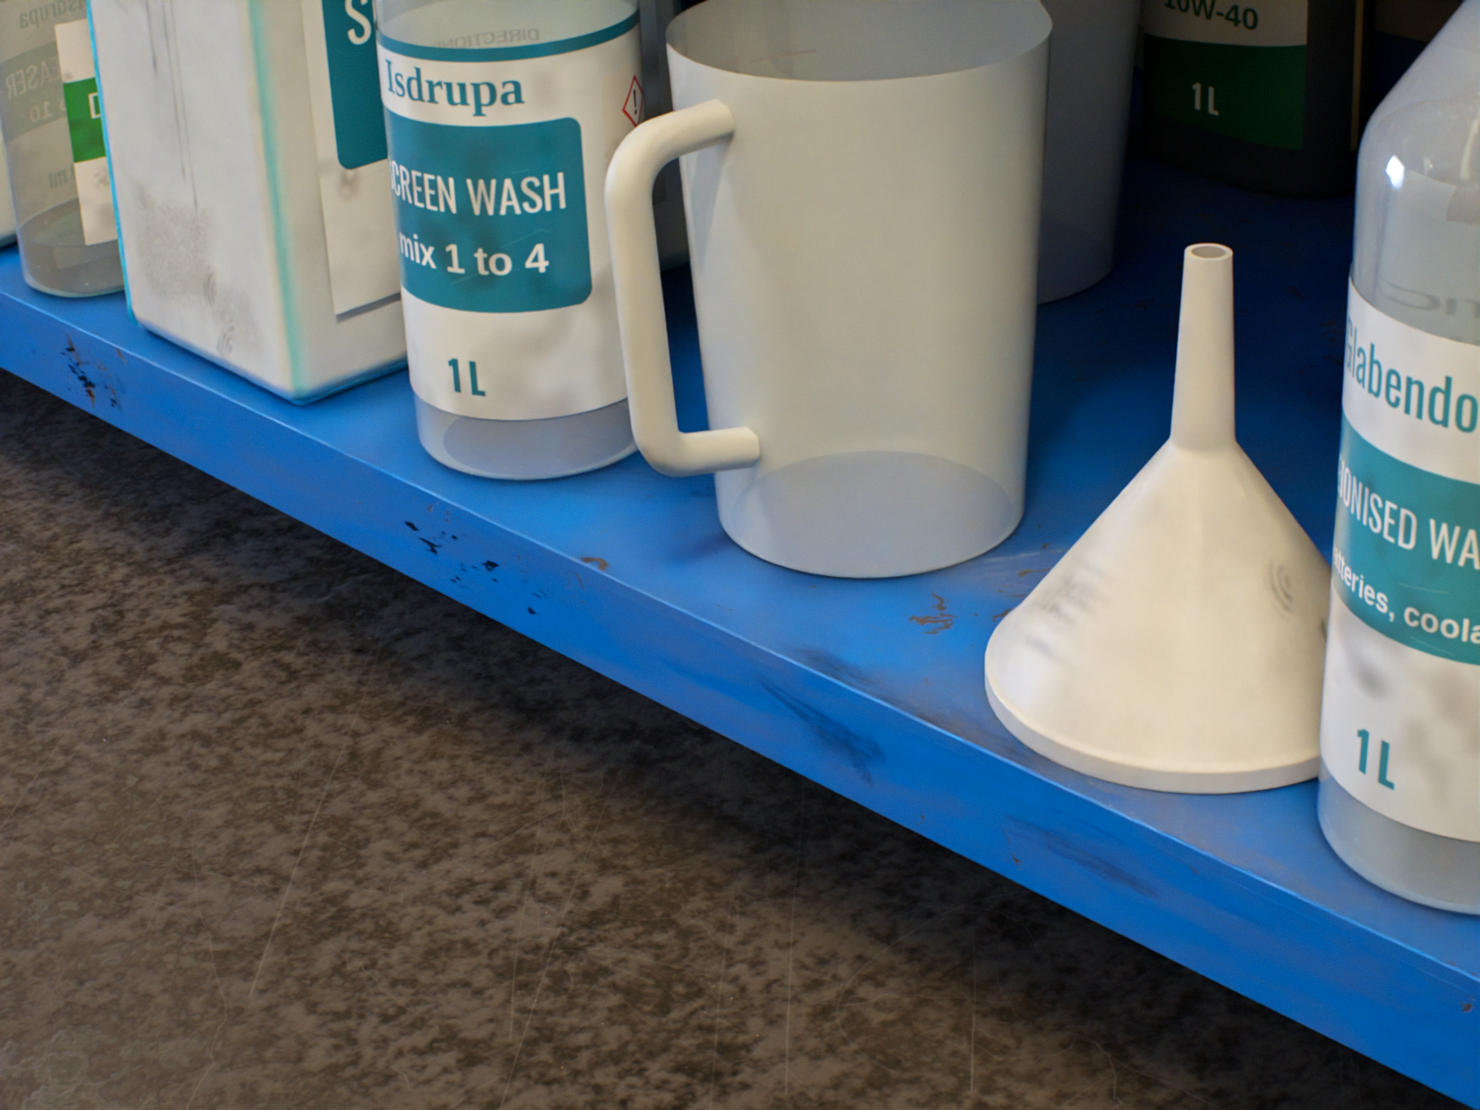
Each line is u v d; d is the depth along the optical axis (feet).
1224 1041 2.492
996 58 2.597
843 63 2.633
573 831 2.888
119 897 2.810
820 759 2.393
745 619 2.476
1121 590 2.207
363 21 2.834
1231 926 2.068
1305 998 2.033
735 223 2.396
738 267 2.418
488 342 2.689
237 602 3.415
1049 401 2.888
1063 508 2.651
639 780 2.976
